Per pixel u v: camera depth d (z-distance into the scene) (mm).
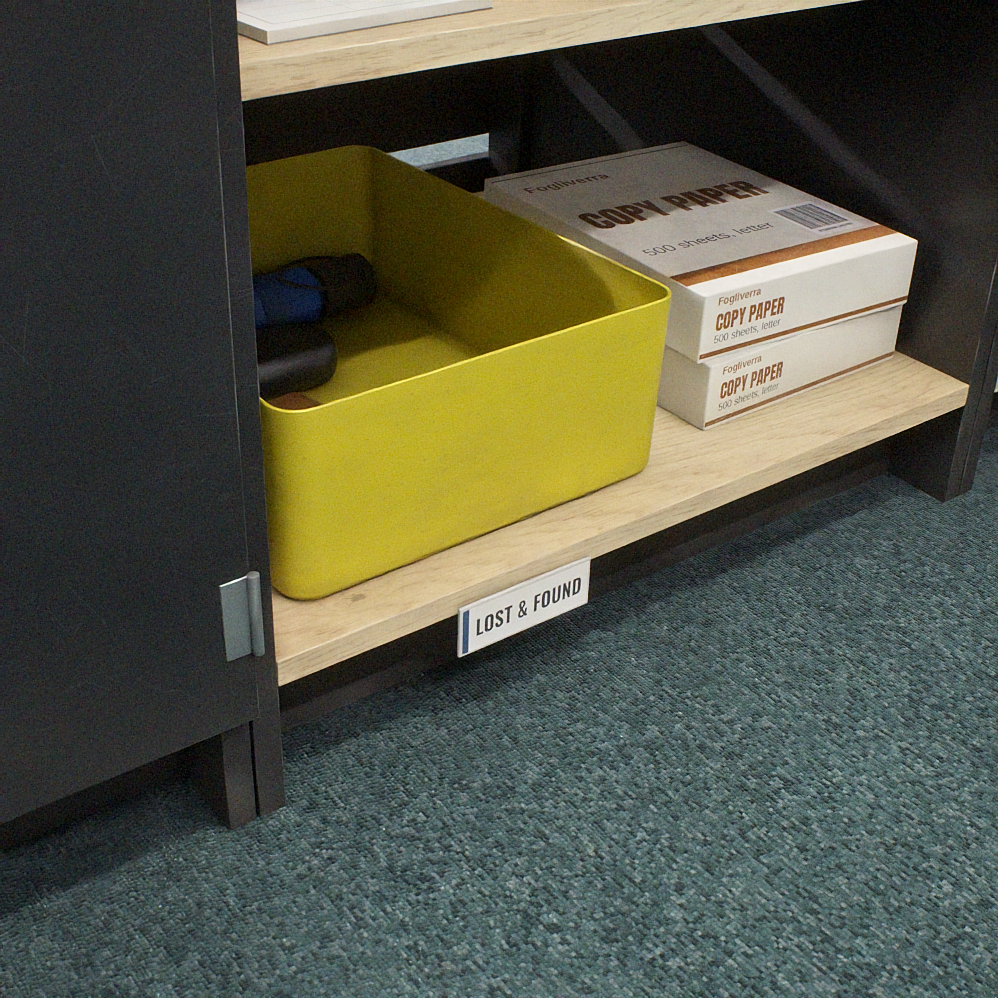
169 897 791
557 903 794
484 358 839
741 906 795
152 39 577
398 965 755
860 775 889
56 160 575
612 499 955
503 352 846
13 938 763
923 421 1096
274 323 1117
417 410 824
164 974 746
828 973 755
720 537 1106
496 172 1526
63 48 557
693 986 747
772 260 1046
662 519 952
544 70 1428
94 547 669
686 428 1042
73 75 564
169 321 640
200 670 741
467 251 1099
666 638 1006
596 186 1175
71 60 561
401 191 1150
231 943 765
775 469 1005
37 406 619
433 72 1445
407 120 1452
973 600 1053
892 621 1029
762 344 1043
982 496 1182
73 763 718
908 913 792
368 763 889
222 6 609
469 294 1113
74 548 662
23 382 610
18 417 616
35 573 655
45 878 801
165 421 662
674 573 1076
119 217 603
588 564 919
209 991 737
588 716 933
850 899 800
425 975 750
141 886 798
